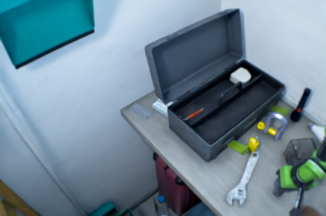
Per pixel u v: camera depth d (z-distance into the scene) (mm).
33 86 704
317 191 713
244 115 857
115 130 1054
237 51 1001
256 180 762
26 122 755
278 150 828
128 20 785
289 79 921
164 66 852
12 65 627
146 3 788
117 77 895
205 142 746
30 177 893
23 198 929
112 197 1364
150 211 1591
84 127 931
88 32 677
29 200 957
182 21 935
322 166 514
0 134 714
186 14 926
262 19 888
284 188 621
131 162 1276
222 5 1011
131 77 939
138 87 994
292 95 945
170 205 1485
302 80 872
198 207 1432
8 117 643
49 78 725
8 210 807
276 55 919
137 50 881
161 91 817
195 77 935
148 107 995
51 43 626
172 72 883
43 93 739
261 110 854
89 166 1081
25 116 741
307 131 870
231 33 973
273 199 714
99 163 1114
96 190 1224
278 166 788
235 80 949
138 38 853
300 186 577
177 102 871
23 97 701
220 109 870
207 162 819
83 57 760
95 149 1042
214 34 932
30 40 586
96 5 686
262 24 900
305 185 578
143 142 1239
